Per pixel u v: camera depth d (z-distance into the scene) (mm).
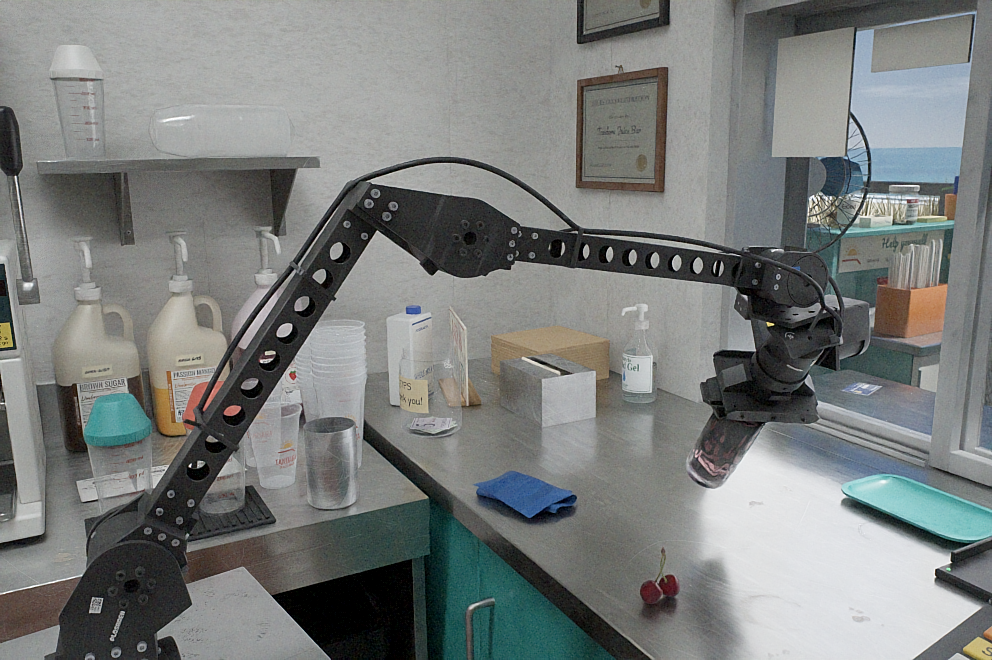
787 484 1266
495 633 1216
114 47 1581
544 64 2025
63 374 1473
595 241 778
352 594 1554
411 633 1373
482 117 1973
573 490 1256
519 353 1828
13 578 1058
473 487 1274
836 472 1310
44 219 1579
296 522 1207
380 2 1806
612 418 1592
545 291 2149
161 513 667
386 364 1974
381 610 1426
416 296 1978
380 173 699
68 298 1624
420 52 1870
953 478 1279
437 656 1446
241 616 875
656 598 928
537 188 2081
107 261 1644
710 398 978
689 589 968
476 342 2080
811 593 955
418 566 1337
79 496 1313
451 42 1898
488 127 1985
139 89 1614
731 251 833
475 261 708
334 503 1243
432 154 1930
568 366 1615
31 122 1539
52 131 1558
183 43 1636
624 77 1753
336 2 1762
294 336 714
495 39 1951
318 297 685
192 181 1692
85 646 643
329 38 1769
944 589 959
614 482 1284
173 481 668
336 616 1660
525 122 2030
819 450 1406
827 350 911
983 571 975
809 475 1299
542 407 1538
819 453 1392
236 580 950
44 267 1594
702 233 1617
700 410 1633
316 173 1809
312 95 1774
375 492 1310
